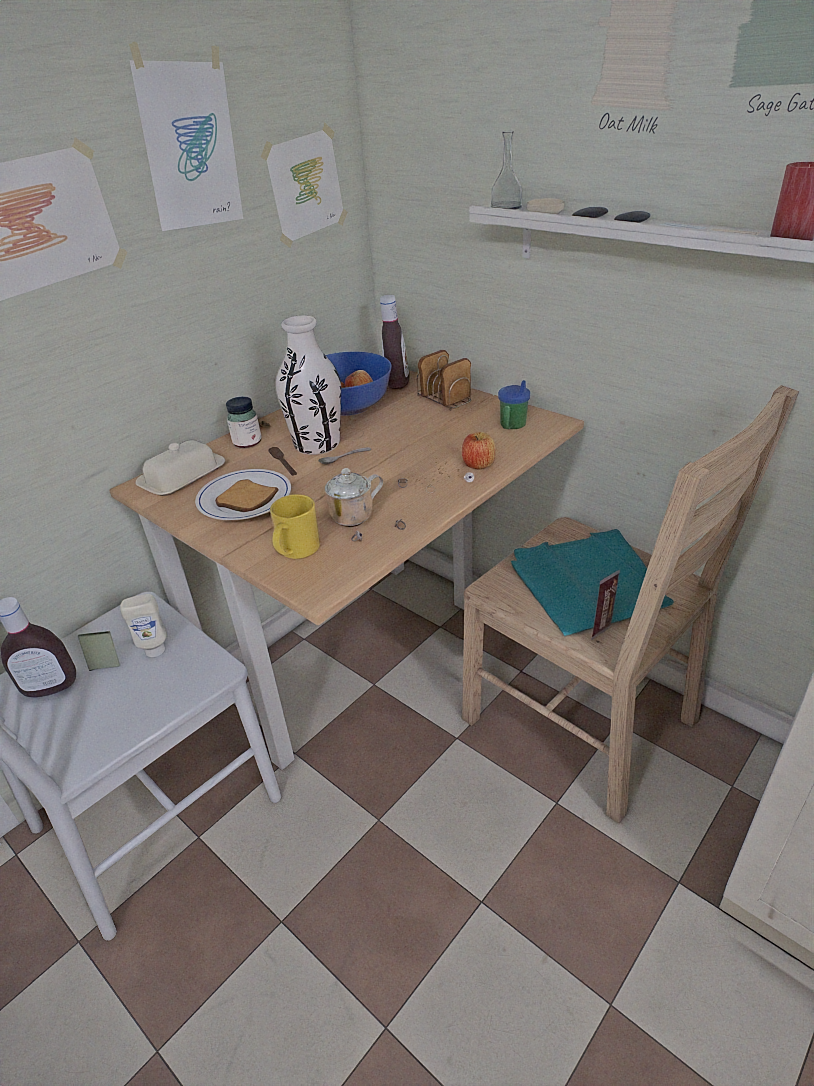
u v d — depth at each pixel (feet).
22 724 4.520
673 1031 4.210
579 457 5.856
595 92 4.412
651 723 6.064
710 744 5.855
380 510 4.646
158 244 4.798
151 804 5.685
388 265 6.249
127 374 4.960
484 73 4.829
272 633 7.057
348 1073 4.129
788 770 3.541
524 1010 4.343
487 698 6.393
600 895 4.891
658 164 4.368
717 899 4.824
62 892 5.125
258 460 5.300
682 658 5.765
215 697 4.644
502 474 4.937
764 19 3.686
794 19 3.606
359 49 5.395
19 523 4.747
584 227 4.487
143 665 4.896
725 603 5.584
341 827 5.424
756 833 3.902
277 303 5.731
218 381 5.562
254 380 5.829
